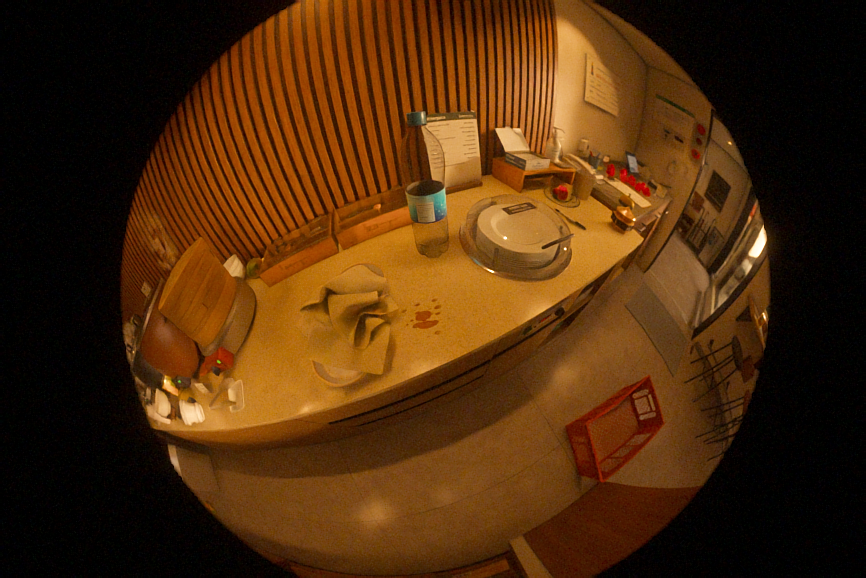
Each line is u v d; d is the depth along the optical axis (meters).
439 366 0.353
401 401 0.573
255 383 0.312
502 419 0.977
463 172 0.703
